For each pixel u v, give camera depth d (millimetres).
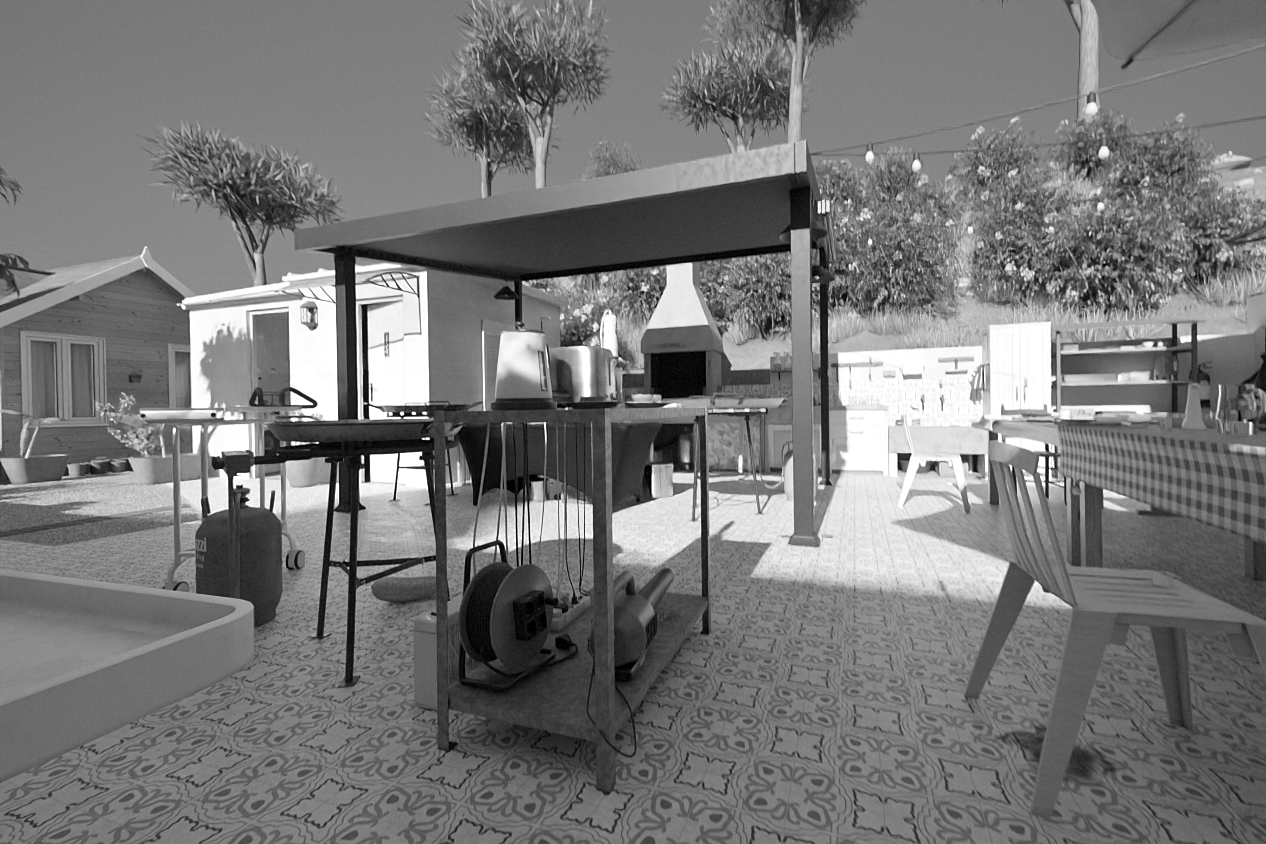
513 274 7535
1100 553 2910
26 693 250
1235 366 6289
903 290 8777
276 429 1907
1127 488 2330
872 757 1455
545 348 1556
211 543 2302
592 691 1521
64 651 349
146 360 9535
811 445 3592
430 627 1699
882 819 1242
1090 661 1261
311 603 2669
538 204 3864
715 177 3414
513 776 1396
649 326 8469
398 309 6778
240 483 7175
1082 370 6776
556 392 1715
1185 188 8651
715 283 10208
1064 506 4868
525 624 1566
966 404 7209
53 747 257
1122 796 1317
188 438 10103
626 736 1555
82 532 4406
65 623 396
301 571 3201
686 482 6638
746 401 4190
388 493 6112
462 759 1468
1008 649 2080
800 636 2204
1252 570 2866
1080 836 1197
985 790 1333
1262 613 2428
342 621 2434
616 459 4671
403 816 1270
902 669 1927
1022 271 8666
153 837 1233
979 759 1446
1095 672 1257
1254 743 1521
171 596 376
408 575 3085
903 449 6847
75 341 8718
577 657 1727
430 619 1709
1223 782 1368
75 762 1503
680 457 8009
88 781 1424
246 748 1539
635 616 1609
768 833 1203
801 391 3610
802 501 3616
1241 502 1658
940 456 4879
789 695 1762
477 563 3298
